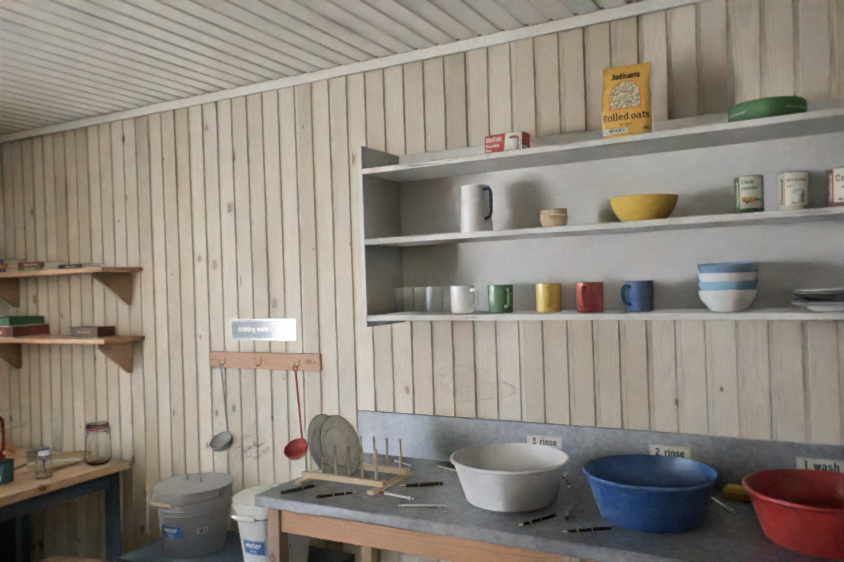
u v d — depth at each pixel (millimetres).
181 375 3212
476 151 2492
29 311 3727
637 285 2077
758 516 1748
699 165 2144
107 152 3423
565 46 2345
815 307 1853
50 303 3645
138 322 3340
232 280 3058
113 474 3209
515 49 2428
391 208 2586
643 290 2074
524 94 2415
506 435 2448
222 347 3092
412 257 2621
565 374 2361
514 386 2448
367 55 2659
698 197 2147
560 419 2372
